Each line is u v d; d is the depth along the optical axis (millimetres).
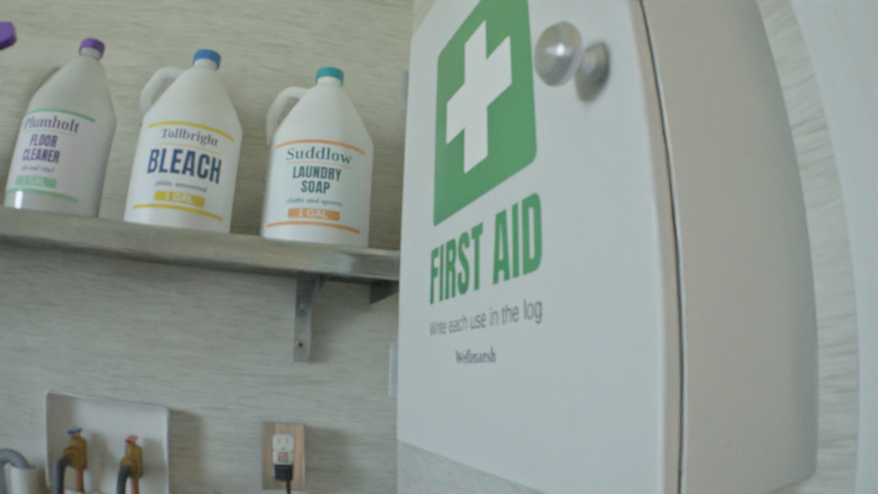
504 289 343
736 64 279
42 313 729
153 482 740
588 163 273
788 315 249
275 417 853
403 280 539
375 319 960
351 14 1080
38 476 629
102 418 732
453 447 386
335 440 882
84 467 677
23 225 507
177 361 811
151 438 758
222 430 813
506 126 364
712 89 262
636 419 216
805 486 242
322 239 706
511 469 306
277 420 853
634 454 213
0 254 714
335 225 718
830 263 256
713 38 275
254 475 814
